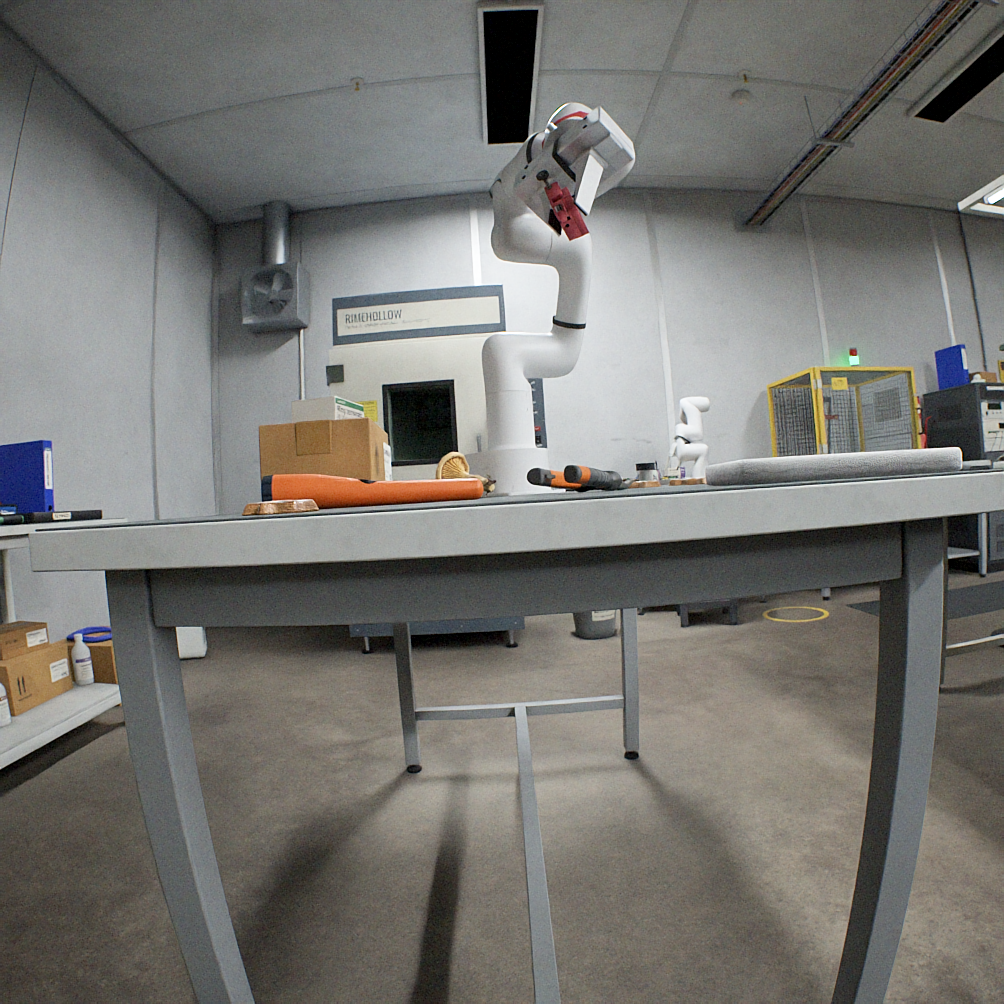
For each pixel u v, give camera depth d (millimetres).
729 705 1897
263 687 2413
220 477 4084
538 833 938
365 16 2200
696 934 840
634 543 364
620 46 2494
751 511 363
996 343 4016
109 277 2769
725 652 2525
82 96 2321
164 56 2207
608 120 590
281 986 754
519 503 369
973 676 1742
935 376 4025
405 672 1588
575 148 598
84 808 1277
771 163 3598
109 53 2081
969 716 1449
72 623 2396
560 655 2742
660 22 2302
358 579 411
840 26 2169
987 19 1855
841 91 2693
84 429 2589
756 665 2287
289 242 3978
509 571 410
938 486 361
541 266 4061
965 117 2706
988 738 1288
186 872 408
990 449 3363
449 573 410
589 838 1197
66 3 1697
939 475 366
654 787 1401
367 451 722
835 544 407
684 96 2902
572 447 4059
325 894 1020
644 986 736
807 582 407
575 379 4059
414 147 3384
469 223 4066
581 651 2783
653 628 3110
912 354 4027
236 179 3481
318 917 945
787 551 408
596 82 2799
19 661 1569
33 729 1419
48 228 2237
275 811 1356
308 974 789
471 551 365
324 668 2706
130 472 2994
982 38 1997
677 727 1770
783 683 2033
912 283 4026
